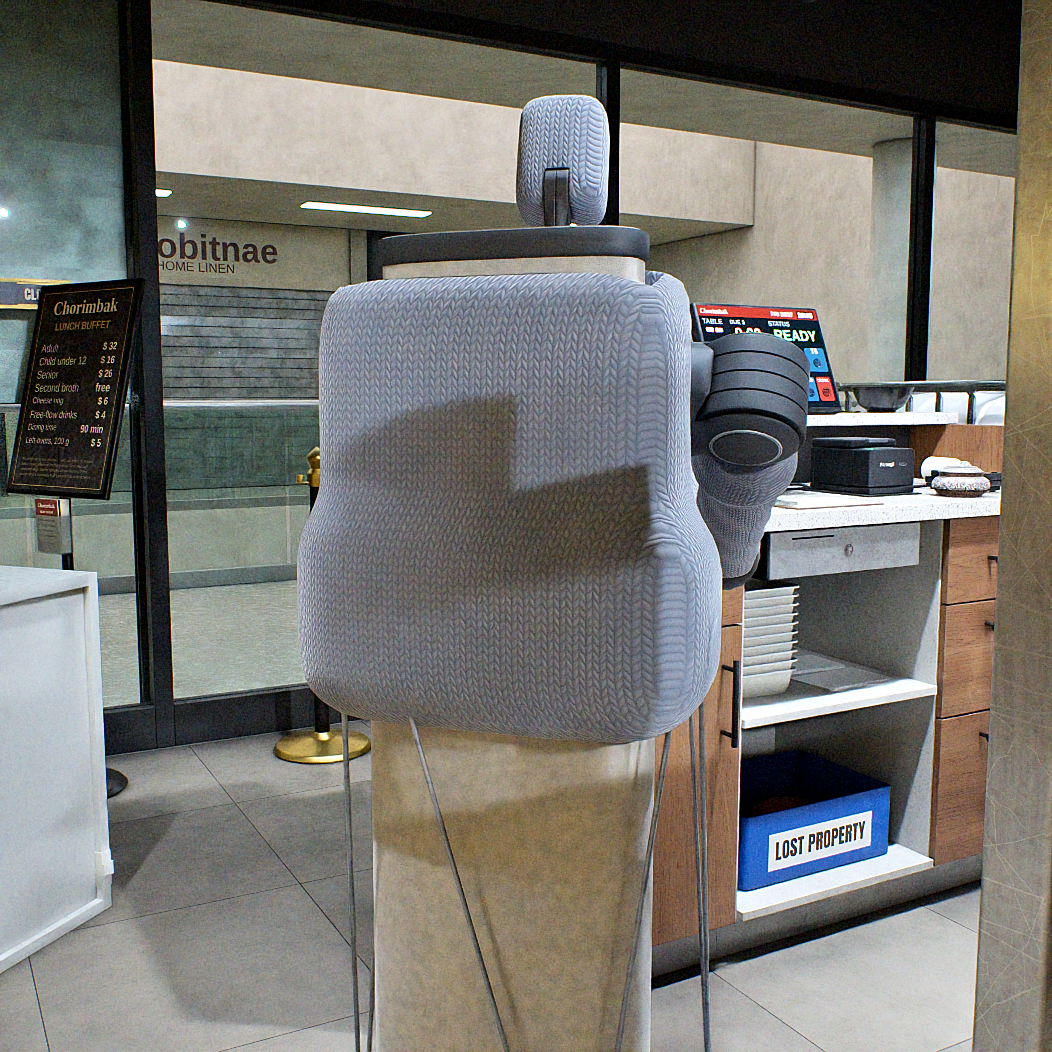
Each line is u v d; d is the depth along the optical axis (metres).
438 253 1.165
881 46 4.823
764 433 1.277
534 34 4.048
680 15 4.323
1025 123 0.328
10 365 3.489
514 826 1.191
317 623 1.180
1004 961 0.350
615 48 4.213
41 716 2.328
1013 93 5.238
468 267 1.160
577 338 1.071
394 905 1.257
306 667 1.204
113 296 3.172
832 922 2.440
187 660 4.884
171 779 3.364
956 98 5.065
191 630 5.511
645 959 1.219
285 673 4.656
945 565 2.423
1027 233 0.330
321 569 1.169
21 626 2.268
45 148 3.466
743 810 2.694
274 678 4.574
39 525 3.185
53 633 2.351
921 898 2.562
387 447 1.142
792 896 2.309
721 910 2.204
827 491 2.592
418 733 1.217
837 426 2.947
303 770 3.448
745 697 2.349
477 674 1.118
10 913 2.268
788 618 2.374
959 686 2.471
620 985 1.194
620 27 4.203
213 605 6.171
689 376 1.134
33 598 2.295
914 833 2.535
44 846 2.349
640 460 1.073
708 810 2.163
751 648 2.322
